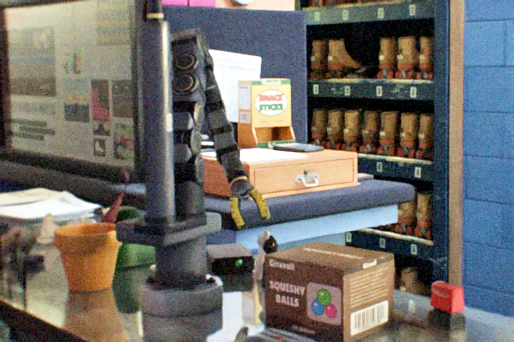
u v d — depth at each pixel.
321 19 4.638
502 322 1.629
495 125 3.859
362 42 4.971
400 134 4.330
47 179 3.272
